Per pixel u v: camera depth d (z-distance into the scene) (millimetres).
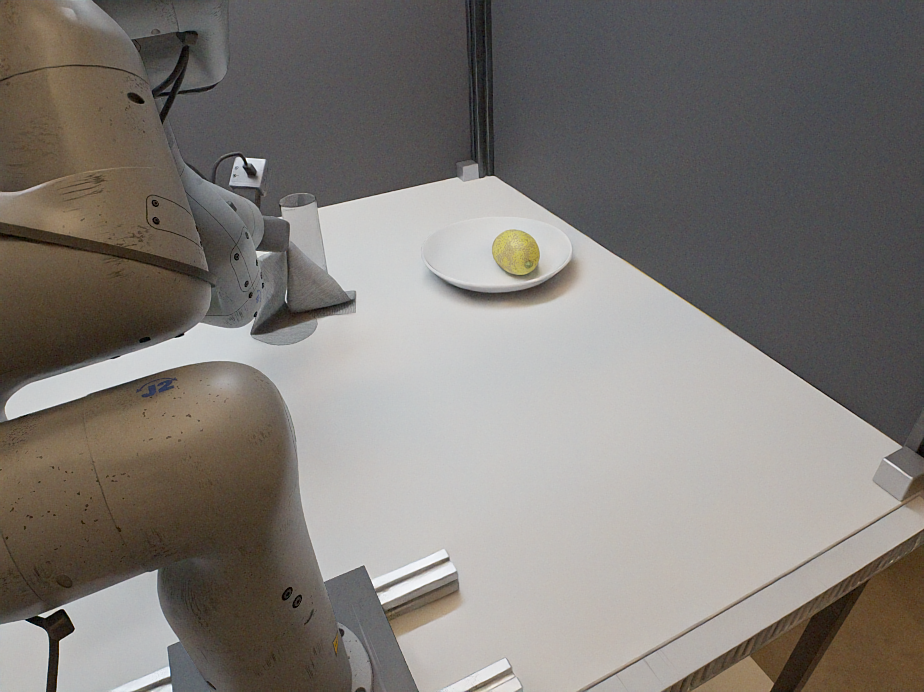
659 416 777
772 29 710
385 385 851
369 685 480
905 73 594
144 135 298
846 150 674
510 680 494
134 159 291
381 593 568
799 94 705
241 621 342
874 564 619
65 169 274
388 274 1099
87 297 276
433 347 917
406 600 565
